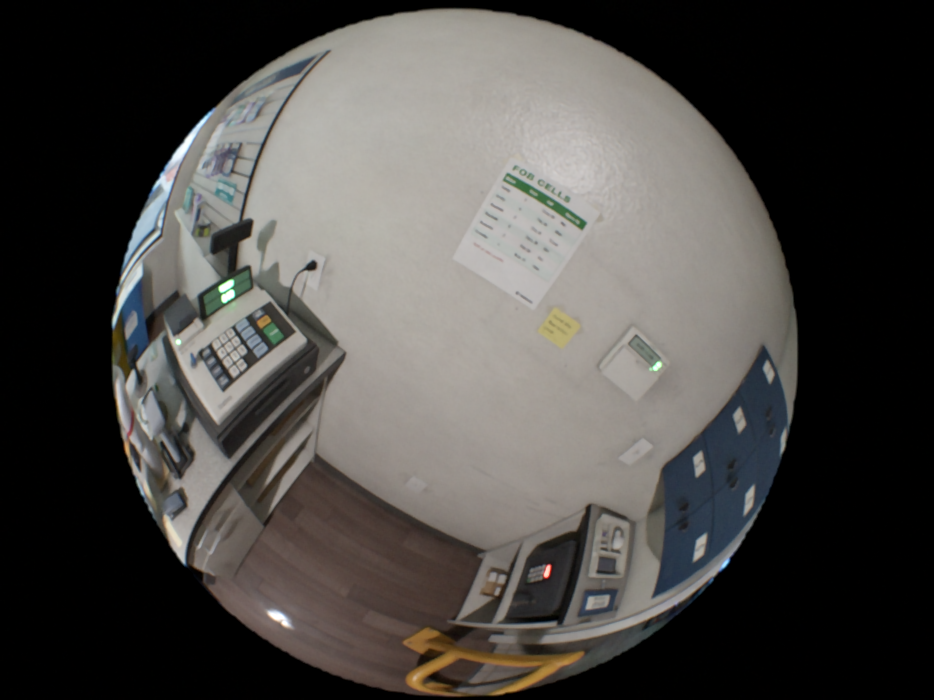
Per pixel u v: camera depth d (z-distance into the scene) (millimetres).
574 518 980
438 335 786
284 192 702
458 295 712
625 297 574
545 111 414
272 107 483
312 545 1089
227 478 460
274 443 841
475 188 568
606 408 726
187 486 335
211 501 380
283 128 565
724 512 285
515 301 673
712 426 578
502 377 786
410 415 976
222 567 423
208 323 523
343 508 1349
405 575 1194
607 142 405
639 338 579
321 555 1071
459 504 1183
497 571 1277
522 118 443
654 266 510
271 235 801
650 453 744
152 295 1008
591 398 727
